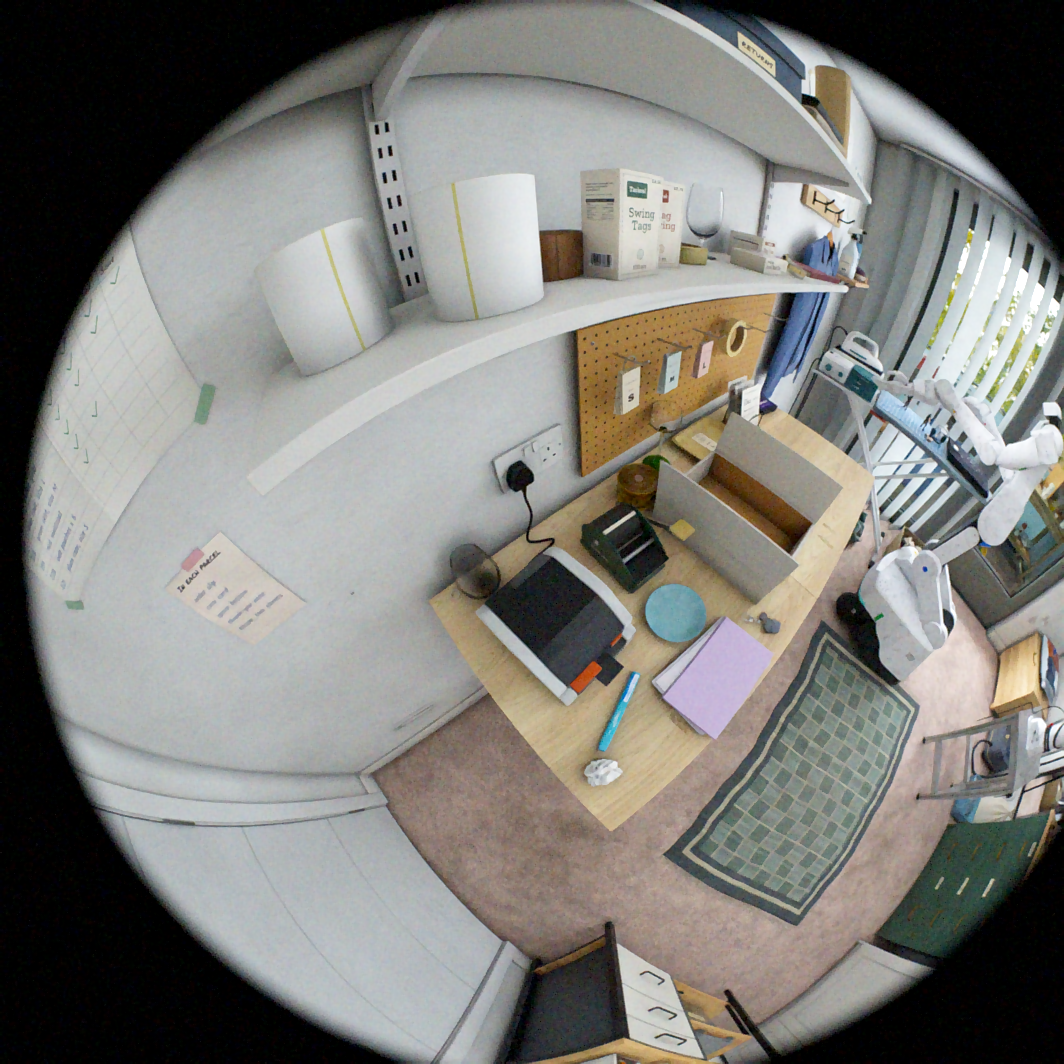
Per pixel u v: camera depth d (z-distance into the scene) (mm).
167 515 173
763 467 660
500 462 541
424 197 109
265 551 319
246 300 139
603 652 492
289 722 528
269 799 470
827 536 694
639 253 234
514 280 175
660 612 607
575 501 765
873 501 1478
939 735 842
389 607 583
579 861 906
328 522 380
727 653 537
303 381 171
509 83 92
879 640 1150
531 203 139
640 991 306
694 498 560
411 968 263
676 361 577
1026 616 792
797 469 599
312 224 134
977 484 802
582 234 221
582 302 200
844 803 893
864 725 1094
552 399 532
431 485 480
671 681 522
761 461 657
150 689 179
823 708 1185
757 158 299
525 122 152
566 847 944
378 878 571
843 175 205
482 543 667
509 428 514
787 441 893
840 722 1130
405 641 691
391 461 402
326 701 597
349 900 386
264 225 97
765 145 221
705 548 640
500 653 574
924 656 948
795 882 708
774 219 479
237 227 76
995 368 570
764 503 702
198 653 270
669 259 291
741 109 118
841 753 1043
